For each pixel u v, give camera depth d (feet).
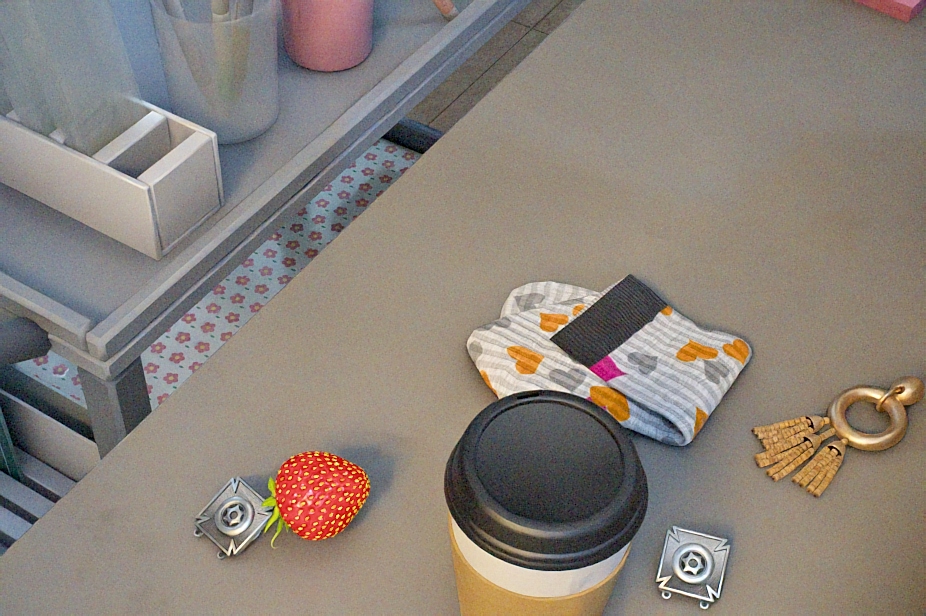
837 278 2.113
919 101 2.451
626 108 2.407
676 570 1.690
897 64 2.531
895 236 2.188
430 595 1.682
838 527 1.776
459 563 1.455
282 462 1.822
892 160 2.327
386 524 1.756
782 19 2.626
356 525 1.753
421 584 1.693
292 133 2.534
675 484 1.817
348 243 2.133
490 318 2.026
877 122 2.402
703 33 2.583
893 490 1.822
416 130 4.147
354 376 1.935
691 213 2.211
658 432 1.863
